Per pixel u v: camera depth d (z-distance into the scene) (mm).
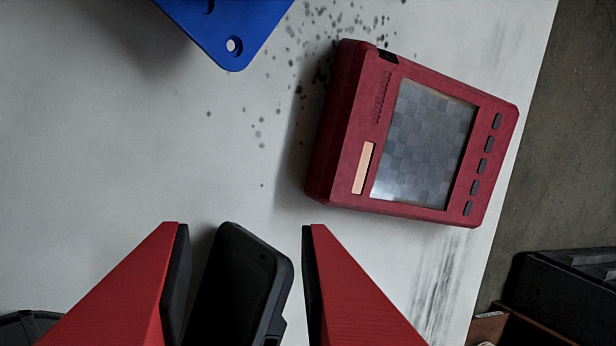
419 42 367
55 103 260
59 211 280
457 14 376
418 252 453
